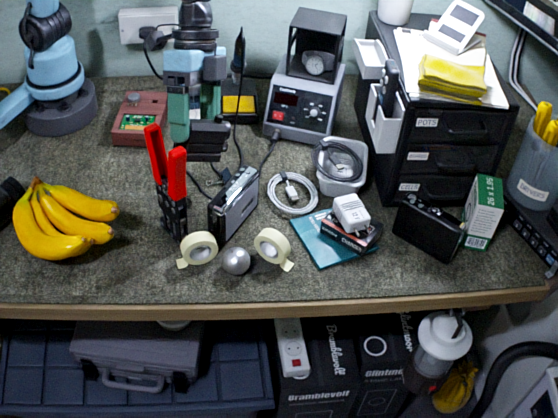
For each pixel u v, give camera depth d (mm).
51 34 1015
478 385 1672
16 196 966
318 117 1114
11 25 1165
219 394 1247
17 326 1319
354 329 1362
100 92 1245
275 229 1000
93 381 1240
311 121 1118
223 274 932
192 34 826
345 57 1302
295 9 1207
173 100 851
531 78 1362
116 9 1171
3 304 868
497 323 1608
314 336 1334
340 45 1094
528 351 1287
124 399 1216
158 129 863
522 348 1305
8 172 1065
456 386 1506
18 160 1089
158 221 1000
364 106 1146
